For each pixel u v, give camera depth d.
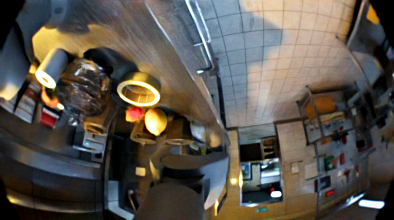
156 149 0.599
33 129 0.206
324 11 0.433
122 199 0.549
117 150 0.707
